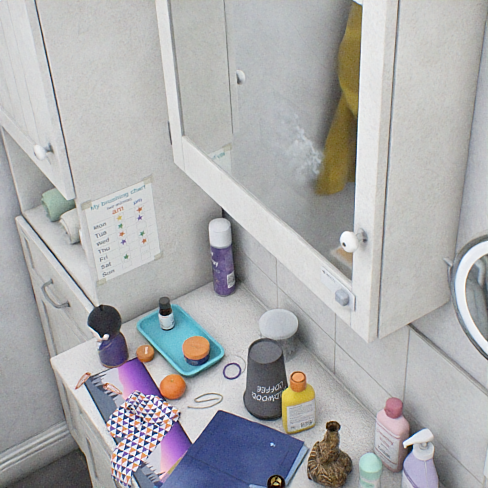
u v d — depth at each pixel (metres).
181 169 1.965
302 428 1.838
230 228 2.050
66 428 2.842
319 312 1.897
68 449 2.891
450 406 1.609
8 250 2.392
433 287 1.455
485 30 1.204
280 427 1.858
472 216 1.370
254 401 1.847
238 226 2.077
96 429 1.888
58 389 2.754
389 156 1.231
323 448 1.695
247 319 2.092
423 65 1.173
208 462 1.790
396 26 1.117
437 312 1.546
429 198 1.327
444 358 1.568
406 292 1.420
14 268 2.432
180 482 1.759
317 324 1.929
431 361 1.604
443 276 1.454
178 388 1.908
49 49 1.650
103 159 1.838
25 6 1.588
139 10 1.710
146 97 1.819
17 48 1.751
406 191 1.289
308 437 1.837
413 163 1.265
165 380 1.918
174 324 2.074
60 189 1.856
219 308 2.124
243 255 2.116
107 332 1.929
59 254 2.179
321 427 1.854
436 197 1.335
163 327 2.064
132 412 1.881
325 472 1.718
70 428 2.801
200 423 1.876
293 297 1.975
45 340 2.624
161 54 1.786
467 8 1.163
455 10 1.153
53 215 2.243
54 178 1.866
